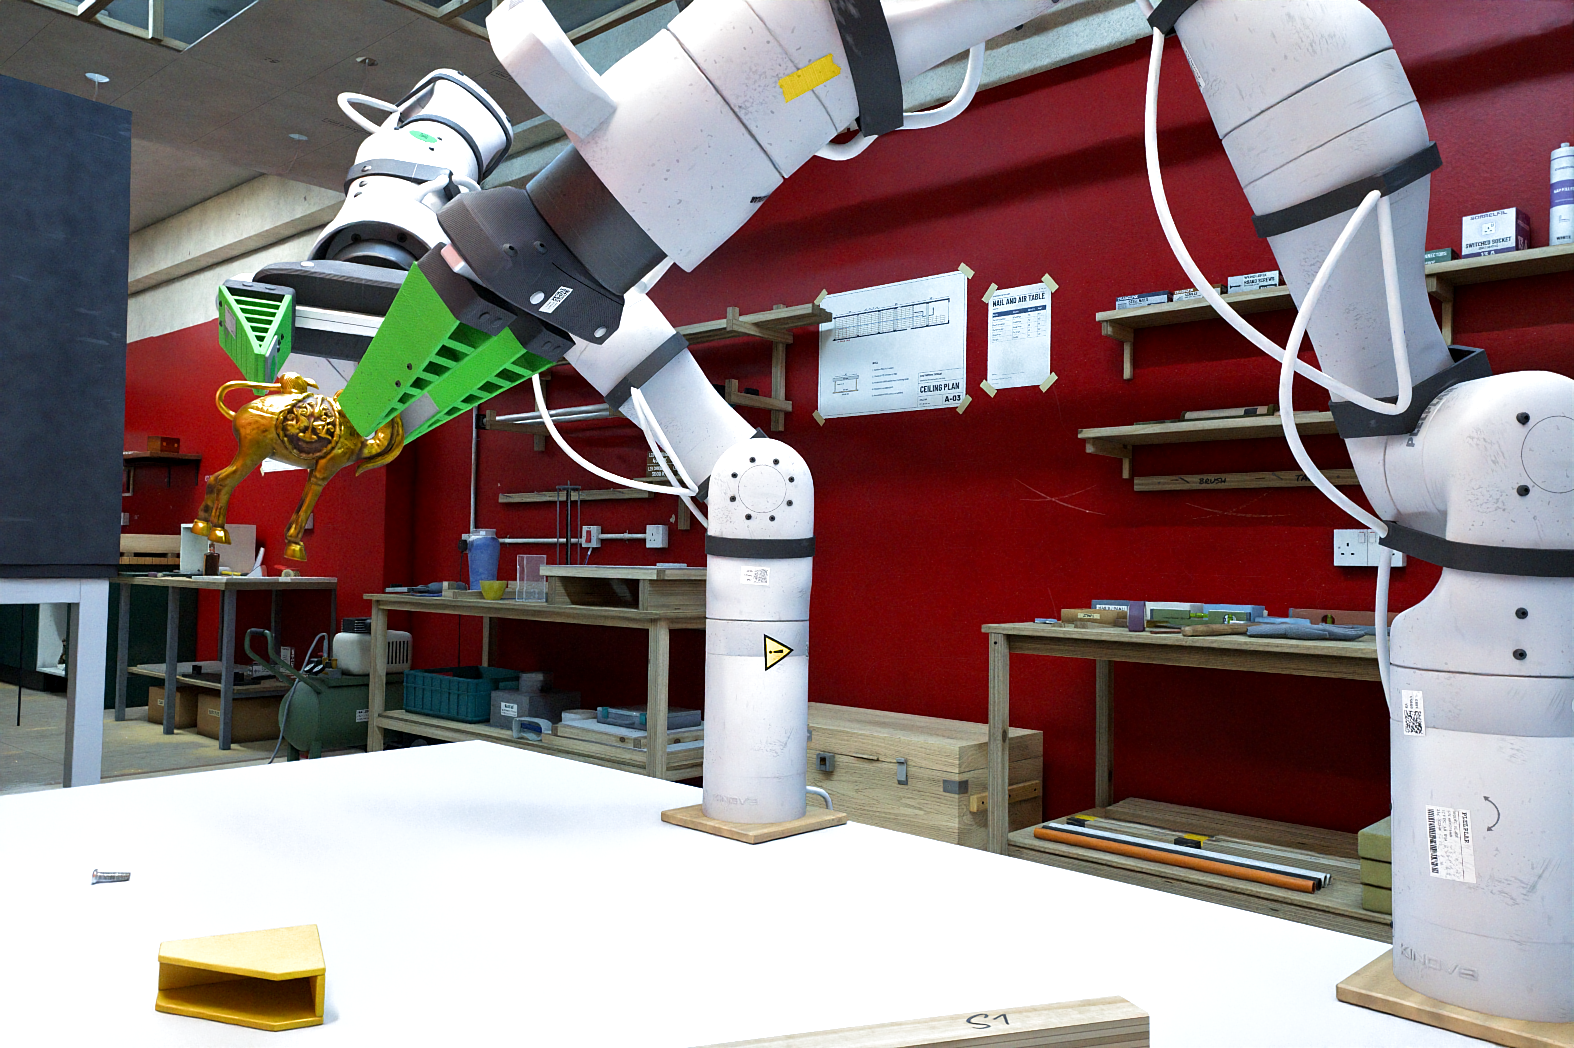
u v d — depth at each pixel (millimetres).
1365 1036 597
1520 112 2636
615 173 418
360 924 741
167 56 4120
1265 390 2978
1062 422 3358
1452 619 617
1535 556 602
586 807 1092
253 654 4995
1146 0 669
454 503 5484
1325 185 624
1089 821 2884
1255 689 2969
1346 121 612
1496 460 606
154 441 7353
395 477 5654
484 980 646
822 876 867
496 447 5269
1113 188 3279
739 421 1082
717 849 942
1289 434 621
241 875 851
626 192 419
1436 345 682
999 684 2755
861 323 3869
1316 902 2300
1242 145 648
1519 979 602
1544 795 603
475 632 5330
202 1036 571
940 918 771
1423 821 632
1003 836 2750
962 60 3637
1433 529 655
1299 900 2320
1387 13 2826
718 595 1010
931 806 3017
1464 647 617
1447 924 620
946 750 2991
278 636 6503
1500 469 606
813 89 418
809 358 4020
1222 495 3042
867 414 3838
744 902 798
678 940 717
